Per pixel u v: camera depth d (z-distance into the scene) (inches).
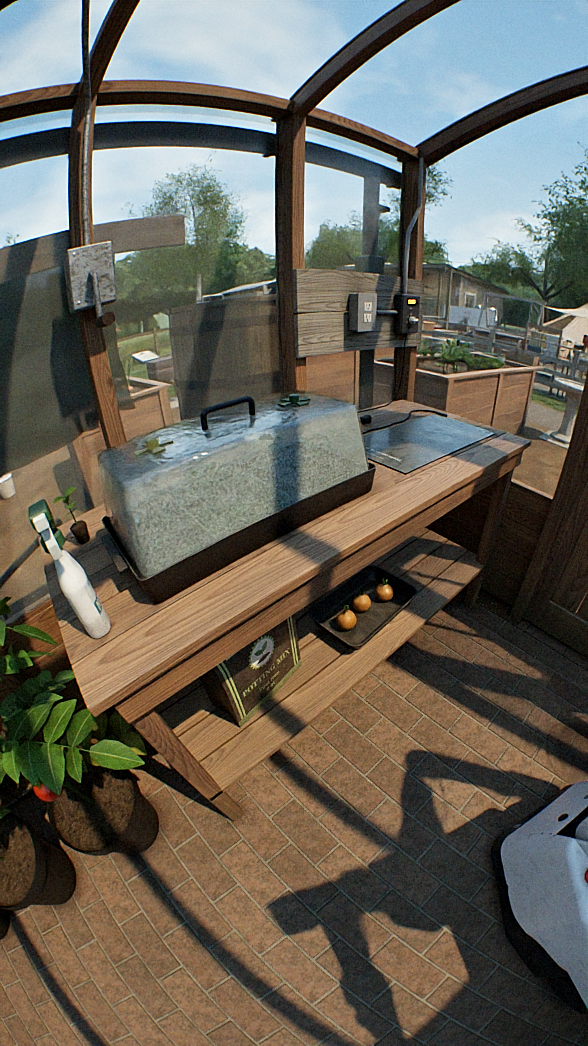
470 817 38.50
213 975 22.79
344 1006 21.38
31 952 17.65
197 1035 16.32
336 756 45.05
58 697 24.97
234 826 37.21
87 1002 15.48
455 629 61.93
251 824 37.56
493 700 51.27
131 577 23.41
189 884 30.86
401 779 42.70
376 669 55.68
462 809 39.43
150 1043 13.82
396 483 33.88
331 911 30.16
